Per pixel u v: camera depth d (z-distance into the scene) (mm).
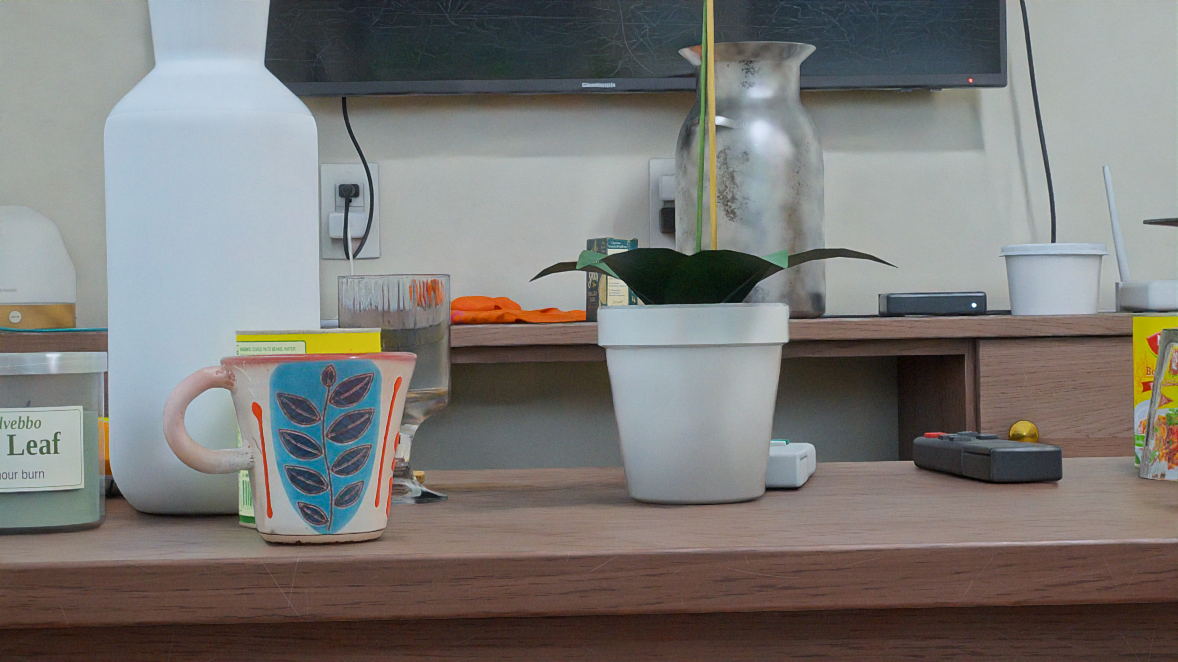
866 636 1129
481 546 1109
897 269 2931
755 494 1344
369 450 1129
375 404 1126
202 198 1291
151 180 1296
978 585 1091
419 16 2788
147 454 1299
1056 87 2939
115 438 1320
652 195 2912
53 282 2604
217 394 1292
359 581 1078
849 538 1117
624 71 2800
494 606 1081
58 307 2610
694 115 2612
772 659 1127
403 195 2903
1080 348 2500
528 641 1122
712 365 1317
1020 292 2635
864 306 2930
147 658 1114
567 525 1213
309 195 1333
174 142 1292
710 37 1371
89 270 2886
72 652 1112
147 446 1299
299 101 1340
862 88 2815
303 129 1327
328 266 2899
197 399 1292
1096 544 1094
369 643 1119
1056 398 2499
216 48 1320
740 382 1324
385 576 1079
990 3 2819
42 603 1072
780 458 1430
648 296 1357
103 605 1073
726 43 2573
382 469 1137
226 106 1296
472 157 2907
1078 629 1134
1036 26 2937
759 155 2563
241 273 1297
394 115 2902
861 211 2929
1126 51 2943
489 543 1123
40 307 2592
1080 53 2940
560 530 1185
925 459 1585
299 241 1323
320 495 1121
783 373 2925
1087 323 2488
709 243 2579
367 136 2901
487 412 2909
